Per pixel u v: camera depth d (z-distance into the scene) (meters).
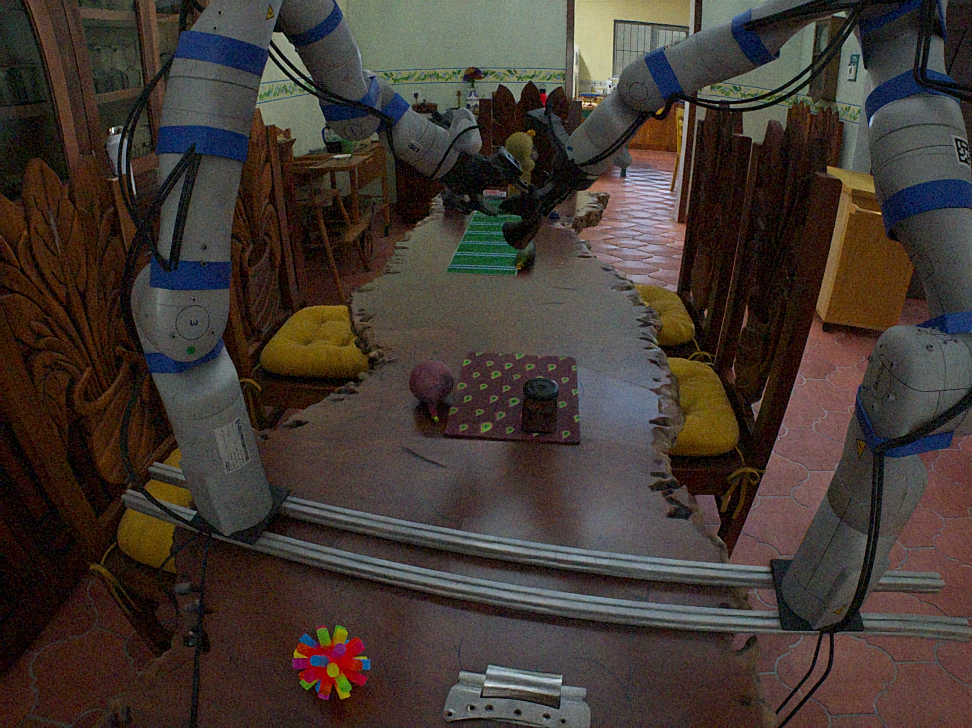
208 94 0.422
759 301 1.257
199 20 0.402
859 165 3.207
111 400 1.015
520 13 4.034
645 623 0.539
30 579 1.176
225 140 0.448
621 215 4.891
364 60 4.367
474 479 0.761
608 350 1.078
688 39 0.588
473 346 1.096
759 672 1.182
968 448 1.872
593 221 2.080
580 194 2.254
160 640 1.105
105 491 1.484
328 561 0.606
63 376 0.875
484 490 0.741
